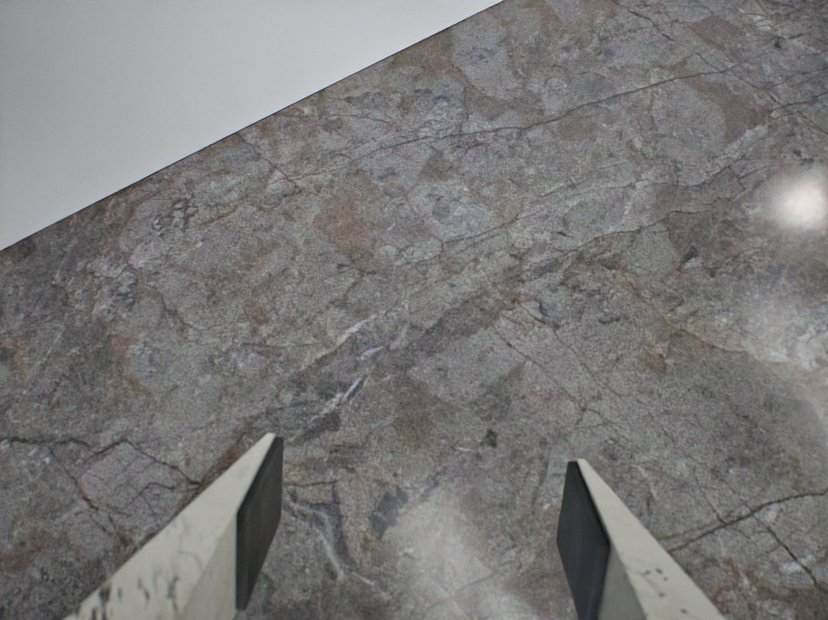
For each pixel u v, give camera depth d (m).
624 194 0.498
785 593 0.386
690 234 0.483
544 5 0.577
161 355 0.459
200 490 0.422
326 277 0.479
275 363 0.454
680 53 0.551
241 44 0.470
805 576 0.389
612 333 0.454
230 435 0.435
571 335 0.455
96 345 0.464
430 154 0.519
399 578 0.397
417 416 0.436
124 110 0.460
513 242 0.485
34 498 0.423
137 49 0.429
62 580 0.402
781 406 0.430
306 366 0.453
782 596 0.385
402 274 0.478
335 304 0.470
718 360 0.444
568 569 0.146
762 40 0.554
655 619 0.104
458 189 0.505
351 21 0.508
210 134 0.521
